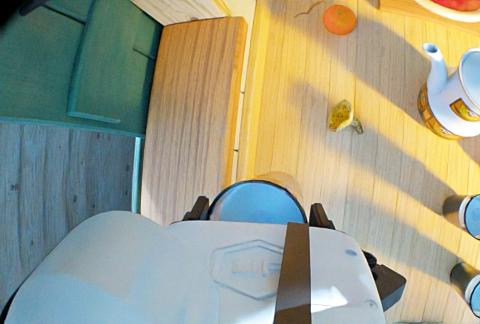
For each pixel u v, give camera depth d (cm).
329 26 44.8
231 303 10.3
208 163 37.5
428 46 29.5
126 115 35.4
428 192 51.7
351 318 10.3
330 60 49.7
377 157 52.2
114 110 31.1
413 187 52.1
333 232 15.6
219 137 36.6
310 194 55.7
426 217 52.7
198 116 36.4
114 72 28.9
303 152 54.4
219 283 11.3
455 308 54.9
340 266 13.0
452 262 53.3
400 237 54.3
